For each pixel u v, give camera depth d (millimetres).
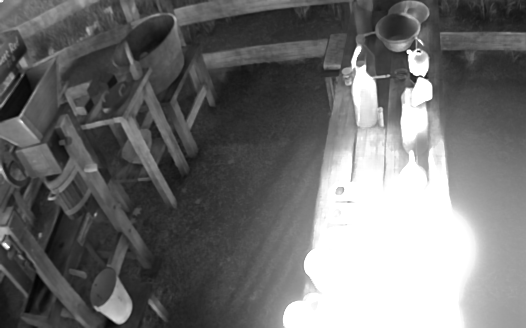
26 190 2765
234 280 2405
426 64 1904
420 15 2316
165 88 2685
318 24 3944
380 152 1724
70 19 4681
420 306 1339
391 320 1281
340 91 1955
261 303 2316
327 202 1586
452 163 2861
